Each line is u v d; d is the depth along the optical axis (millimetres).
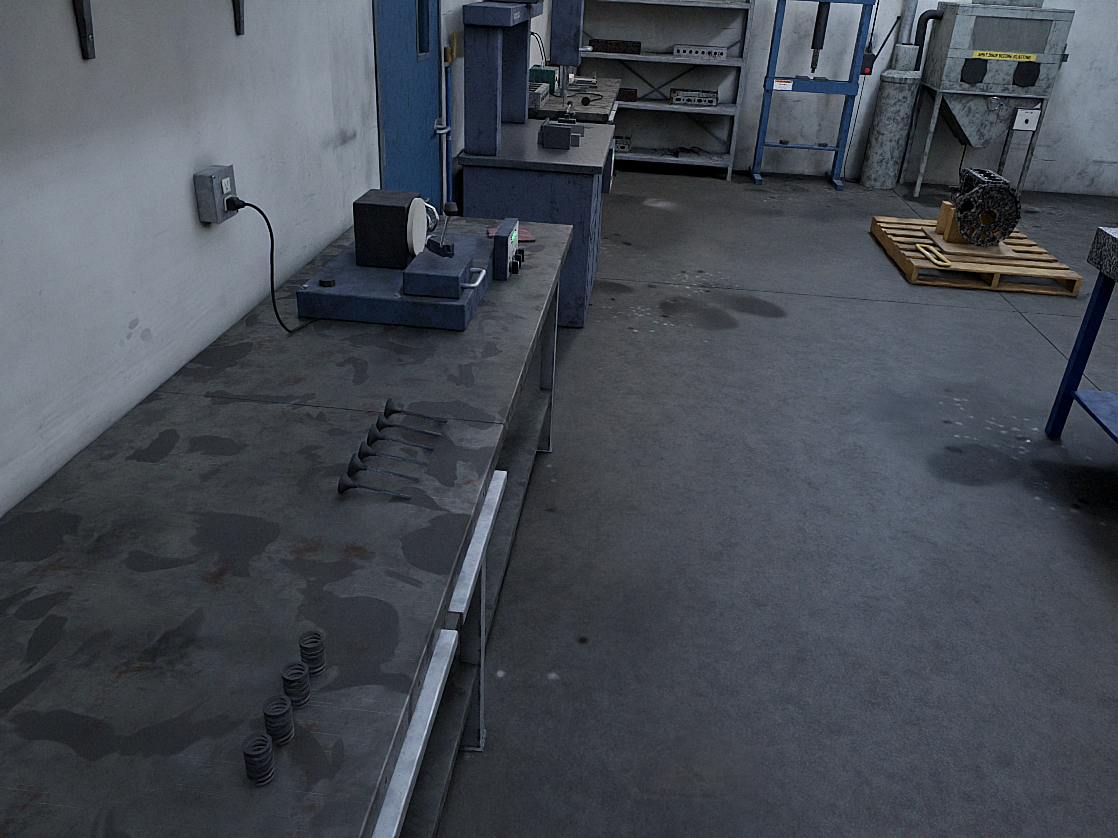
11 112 1319
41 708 1031
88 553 1294
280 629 1170
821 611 2622
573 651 2419
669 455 3417
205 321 1982
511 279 2496
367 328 2119
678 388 3966
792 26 7800
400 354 1991
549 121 5239
